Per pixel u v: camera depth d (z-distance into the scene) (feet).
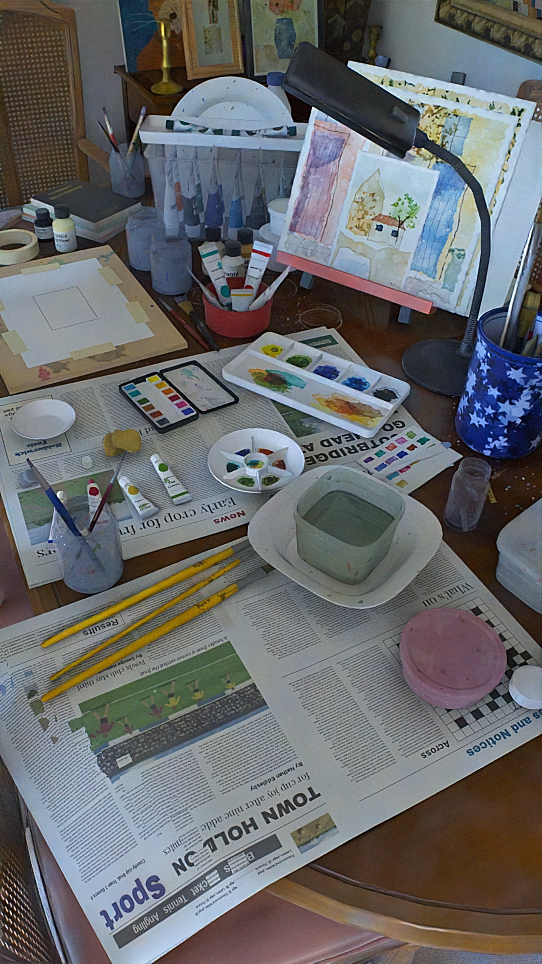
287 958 2.840
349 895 2.157
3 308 4.286
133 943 2.313
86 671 2.620
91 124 7.510
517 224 3.912
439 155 3.284
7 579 4.033
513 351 3.548
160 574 2.979
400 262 4.230
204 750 2.457
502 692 2.651
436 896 2.161
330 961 2.937
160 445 3.528
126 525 3.159
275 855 2.226
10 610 3.919
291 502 3.122
